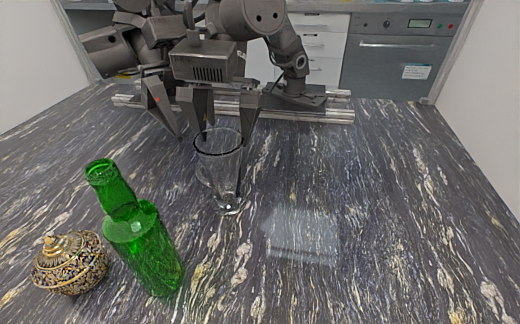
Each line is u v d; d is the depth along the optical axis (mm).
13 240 427
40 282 308
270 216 452
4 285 367
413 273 364
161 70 405
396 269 369
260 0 268
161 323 323
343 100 775
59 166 578
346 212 454
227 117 729
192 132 673
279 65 638
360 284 354
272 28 284
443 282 353
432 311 325
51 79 809
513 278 354
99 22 2201
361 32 1526
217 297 347
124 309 338
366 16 1468
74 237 337
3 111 691
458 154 570
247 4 262
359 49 1588
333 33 1564
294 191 498
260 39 1687
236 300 343
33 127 717
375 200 473
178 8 1640
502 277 356
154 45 367
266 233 425
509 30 492
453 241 402
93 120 739
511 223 424
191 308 336
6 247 417
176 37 365
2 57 677
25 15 720
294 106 694
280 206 470
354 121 693
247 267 379
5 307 344
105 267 361
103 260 354
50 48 797
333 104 772
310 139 633
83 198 498
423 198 473
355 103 773
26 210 478
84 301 347
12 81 705
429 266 371
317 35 1592
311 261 384
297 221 442
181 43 285
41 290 361
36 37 754
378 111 732
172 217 456
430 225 426
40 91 780
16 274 380
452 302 333
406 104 760
